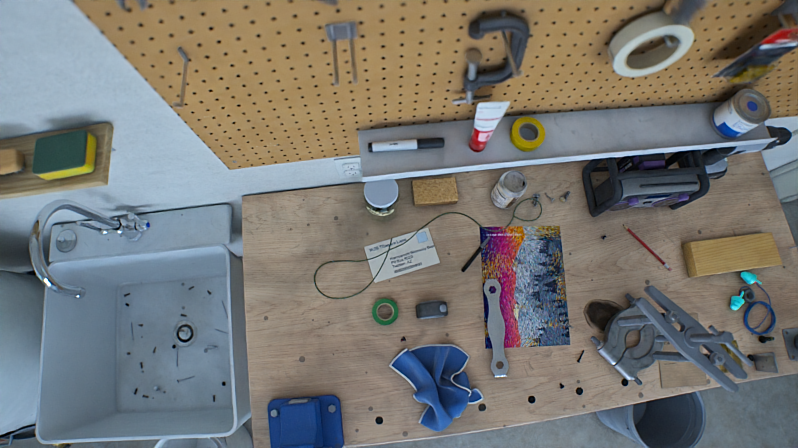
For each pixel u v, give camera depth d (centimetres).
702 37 57.5
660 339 84.0
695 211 106.1
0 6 42.1
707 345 73.7
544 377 96.1
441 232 106.0
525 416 93.8
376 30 51.9
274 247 105.7
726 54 62.2
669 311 75.4
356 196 108.9
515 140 74.9
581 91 71.1
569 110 77.7
